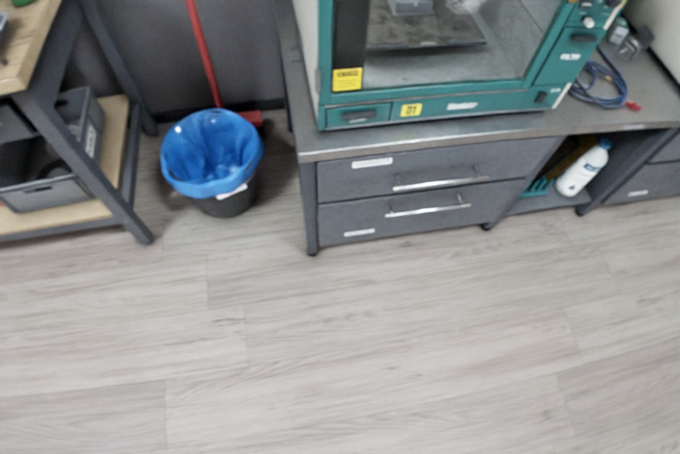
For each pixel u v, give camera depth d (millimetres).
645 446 1042
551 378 1133
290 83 875
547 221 1387
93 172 914
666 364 1159
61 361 1086
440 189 1021
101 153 1184
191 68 1324
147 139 1477
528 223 1379
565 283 1278
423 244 1321
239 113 1416
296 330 1169
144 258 1252
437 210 1024
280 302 1206
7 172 1039
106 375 1079
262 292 1218
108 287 1200
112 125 1238
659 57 995
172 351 1123
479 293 1249
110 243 1270
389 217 1009
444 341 1174
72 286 1195
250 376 1103
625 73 970
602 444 1046
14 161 1079
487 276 1278
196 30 1057
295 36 954
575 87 916
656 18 969
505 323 1207
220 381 1092
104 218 1099
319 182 885
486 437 1053
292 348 1144
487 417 1078
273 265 1262
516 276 1282
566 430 1064
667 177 1206
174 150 1188
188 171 1279
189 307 1186
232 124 1233
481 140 852
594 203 1317
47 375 1065
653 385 1127
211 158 1339
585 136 1133
